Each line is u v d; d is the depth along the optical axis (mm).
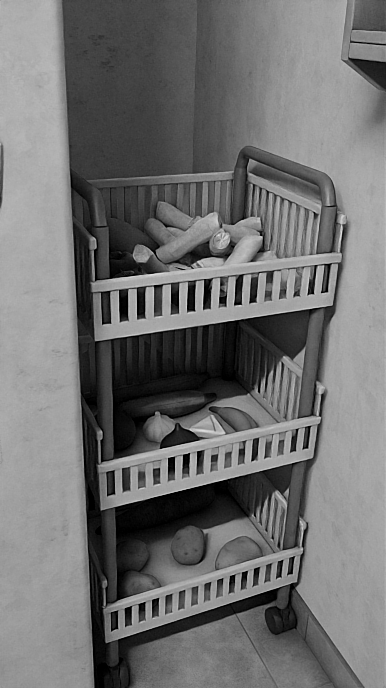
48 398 807
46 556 905
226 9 1225
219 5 1249
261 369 1294
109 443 943
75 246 878
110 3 1279
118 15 1293
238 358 1308
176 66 1373
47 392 803
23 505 857
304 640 1261
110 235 1024
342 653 1153
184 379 1245
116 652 1123
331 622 1174
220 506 1401
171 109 1405
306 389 1053
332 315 1038
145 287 861
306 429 1084
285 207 1068
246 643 1253
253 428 1118
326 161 997
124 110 1371
